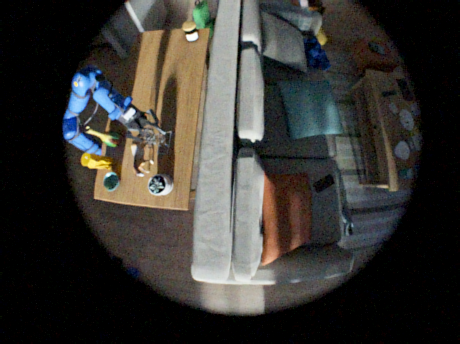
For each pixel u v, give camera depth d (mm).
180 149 765
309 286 1209
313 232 948
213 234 632
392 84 1289
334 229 953
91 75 419
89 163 595
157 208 1381
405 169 1014
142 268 1225
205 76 1752
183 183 723
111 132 691
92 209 1347
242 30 909
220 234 633
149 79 869
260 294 1195
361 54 1519
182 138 780
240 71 832
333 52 1879
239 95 790
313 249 898
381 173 1187
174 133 786
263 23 1123
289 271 759
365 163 1393
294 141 1104
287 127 1126
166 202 699
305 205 836
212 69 843
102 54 1857
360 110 1525
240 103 754
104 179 684
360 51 1524
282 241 698
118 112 443
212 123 761
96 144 751
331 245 937
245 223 604
